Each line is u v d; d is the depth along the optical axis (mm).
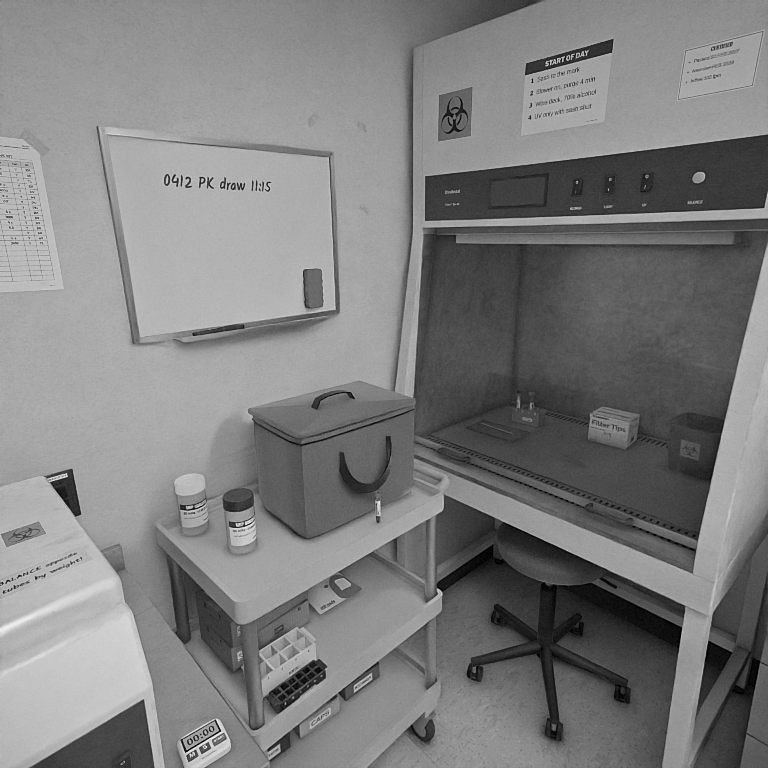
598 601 2200
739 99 1030
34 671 646
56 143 1050
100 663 686
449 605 2206
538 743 1632
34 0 991
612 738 1647
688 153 1105
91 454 1206
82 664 675
